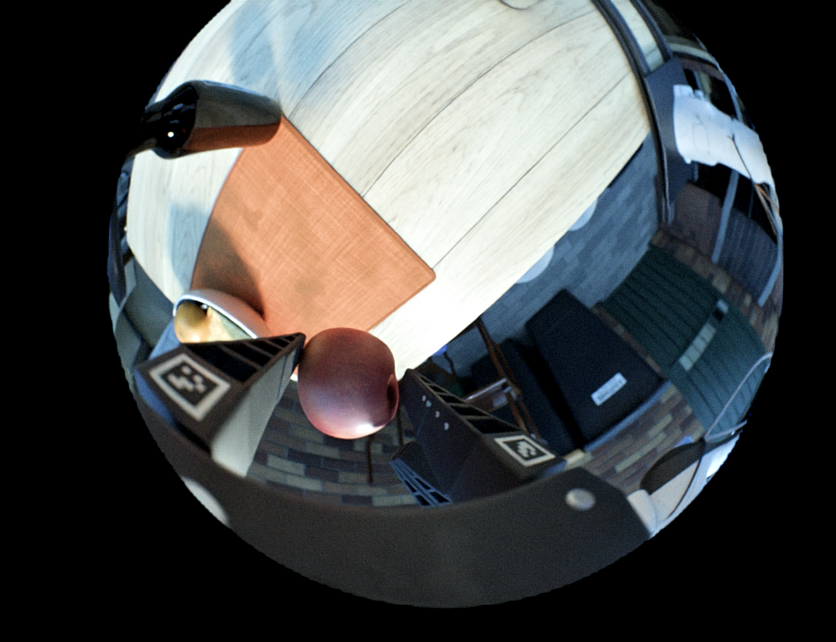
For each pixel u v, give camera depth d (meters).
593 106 0.204
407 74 0.157
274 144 0.154
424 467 0.084
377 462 1.058
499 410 1.254
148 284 0.540
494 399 0.790
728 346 0.525
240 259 0.199
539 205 0.266
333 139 0.174
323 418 0.075
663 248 1.390
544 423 0.980
